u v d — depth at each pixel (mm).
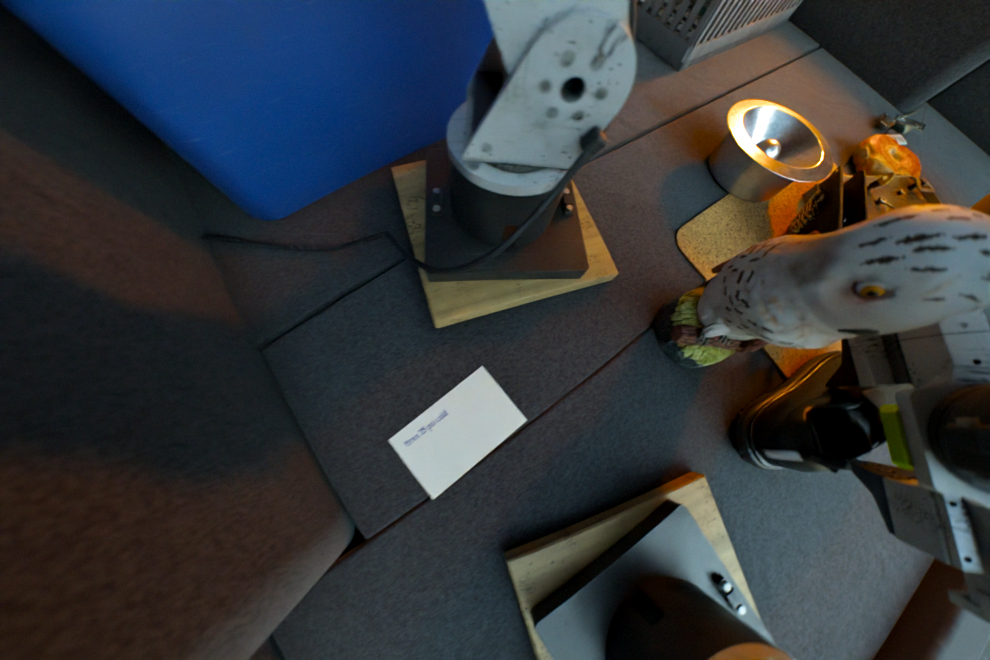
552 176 169
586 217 263
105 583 73
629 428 233
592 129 137
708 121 336
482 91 157
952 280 88
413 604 192
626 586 176
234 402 171
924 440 119
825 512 225
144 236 175
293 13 146
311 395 223
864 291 107
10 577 59
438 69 225
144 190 202
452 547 203
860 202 232
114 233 152
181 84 142
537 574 188
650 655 136
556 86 119
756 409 225
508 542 206
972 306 89
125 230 161
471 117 171
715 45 353
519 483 217
